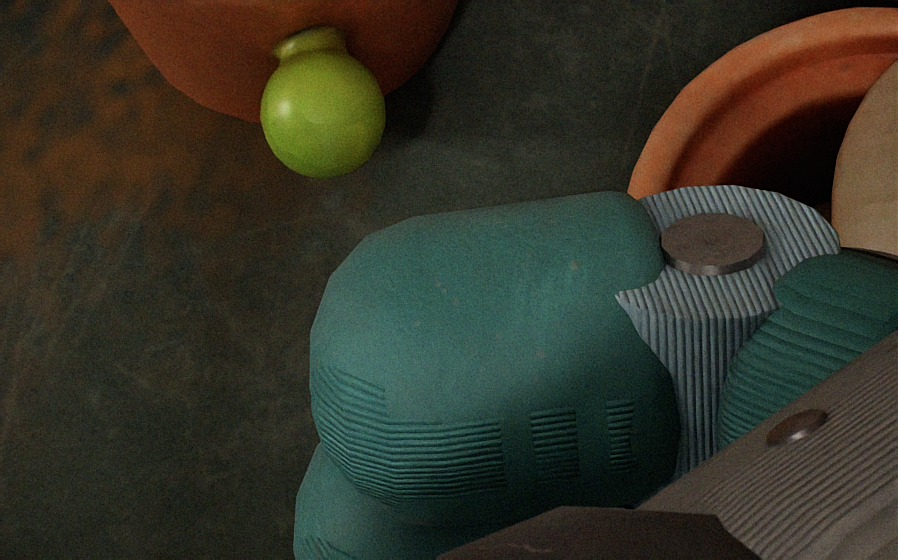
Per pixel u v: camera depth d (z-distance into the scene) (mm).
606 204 106
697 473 63
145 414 234
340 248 244
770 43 201
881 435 57
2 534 228
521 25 259
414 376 100
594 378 100
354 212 246
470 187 247
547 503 105
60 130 254
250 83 236
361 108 218
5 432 234
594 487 104
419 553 112
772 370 97
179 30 225
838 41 201
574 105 252
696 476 62
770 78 202
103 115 254
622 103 252
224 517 228
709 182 198
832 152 208
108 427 234
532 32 258
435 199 247
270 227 246
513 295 101
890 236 181
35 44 261
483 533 112
